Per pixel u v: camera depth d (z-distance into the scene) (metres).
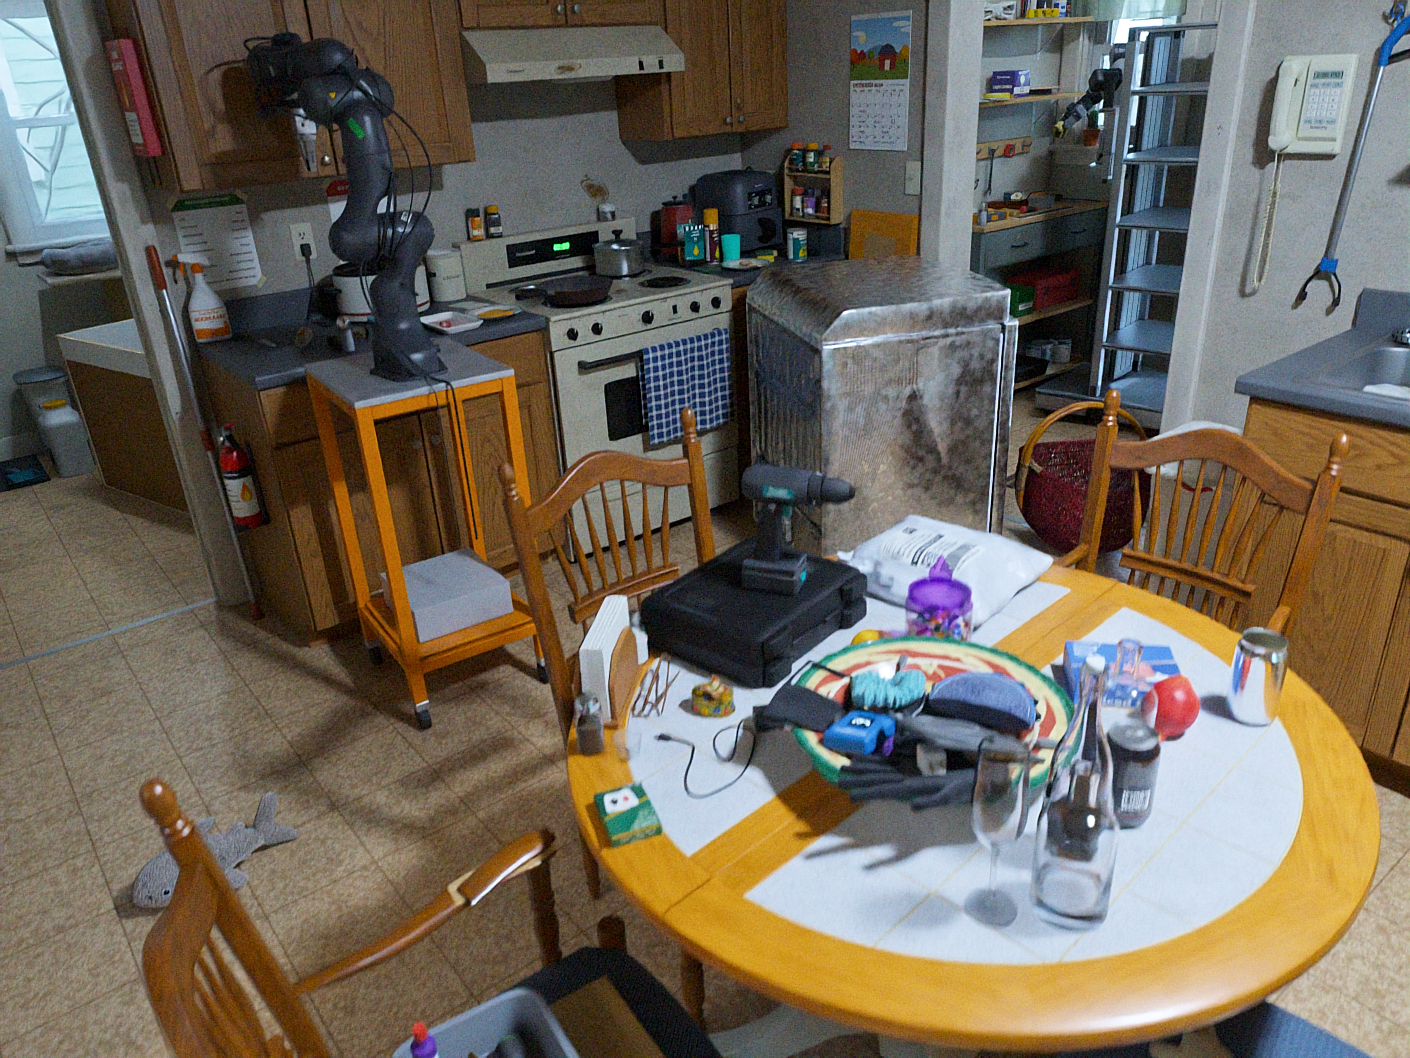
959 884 1.184
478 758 2.704
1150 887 1.166
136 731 2.899
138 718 2.958
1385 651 2.286
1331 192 2.653
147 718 2.956
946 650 1.520
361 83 2.457
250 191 3.227
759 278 3.523
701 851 1.255
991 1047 1.014
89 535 4.200
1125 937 1.103
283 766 2.716
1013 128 5.010
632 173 4.056
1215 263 2.934
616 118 3.940
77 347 4.315
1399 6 2.403
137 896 2.200
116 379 4.236
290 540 3.042
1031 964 1.077
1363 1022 1.857
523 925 2.169
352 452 3.054
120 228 3.031
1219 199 2.857
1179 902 1.143
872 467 3.113
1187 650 1.608
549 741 2.756
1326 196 2.665
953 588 1.710
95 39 2.852
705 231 3.938
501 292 3.684
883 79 3.648
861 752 1.288
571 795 1.378
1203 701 1.484
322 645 3.286
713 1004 1.964
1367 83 2.521
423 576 2.974
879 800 1.199
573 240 3.897
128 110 2.836
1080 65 5.008
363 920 2.205
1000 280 5.306
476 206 3.700
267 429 2.888
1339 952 2.000
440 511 3.284
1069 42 4.989
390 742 2.789
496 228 3.705
